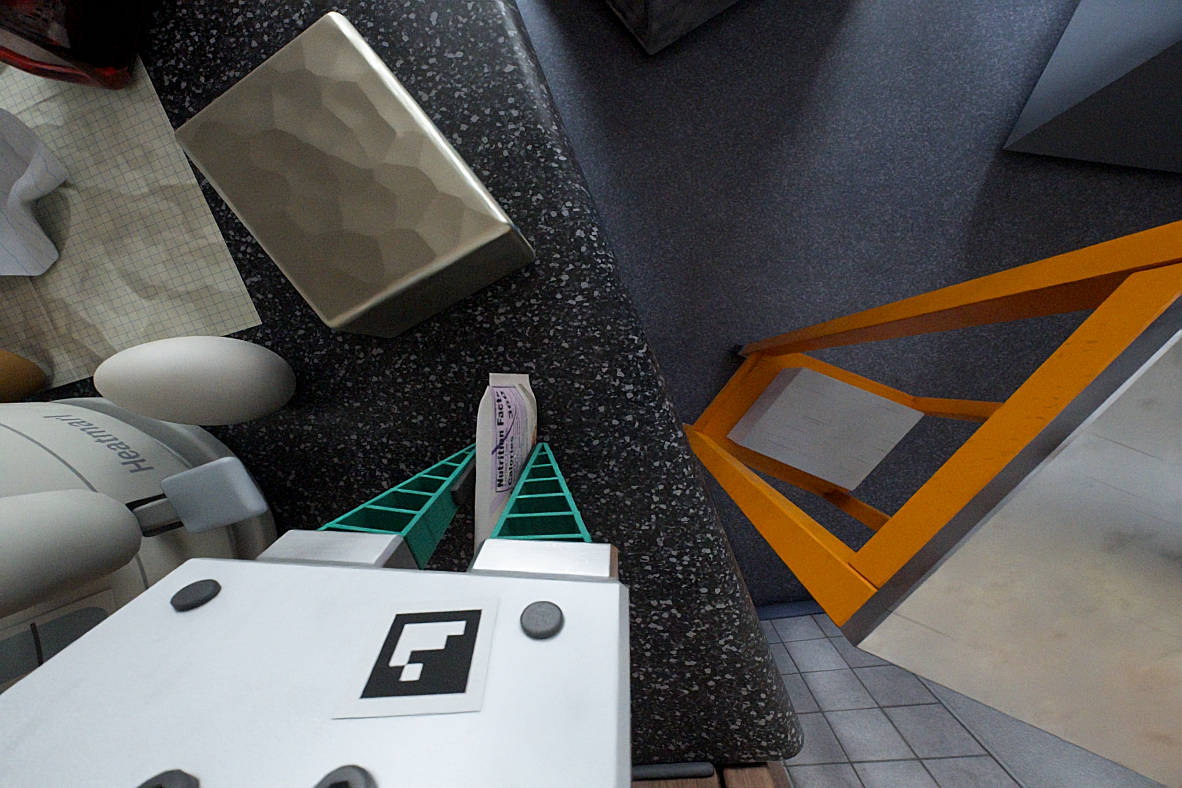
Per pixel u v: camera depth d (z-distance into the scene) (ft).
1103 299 0.779
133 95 0.540
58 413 0.488
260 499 0.425
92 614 0.386
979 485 0.669
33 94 0.563
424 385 0.531
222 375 0.430
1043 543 0.609
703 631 0.517
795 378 2.373
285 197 0.404
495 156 0.479
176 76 0.528
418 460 0.547
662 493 0.501
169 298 0.573
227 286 0.556
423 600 0.202
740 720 0.525
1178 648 0.600
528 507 0.352
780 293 3.278
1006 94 2.880
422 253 0.390
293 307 0.546
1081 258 0.785
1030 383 0.710
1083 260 0.778
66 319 0.605
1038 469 0.599
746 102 3.137
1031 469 0.606
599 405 0.499
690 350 3.445
